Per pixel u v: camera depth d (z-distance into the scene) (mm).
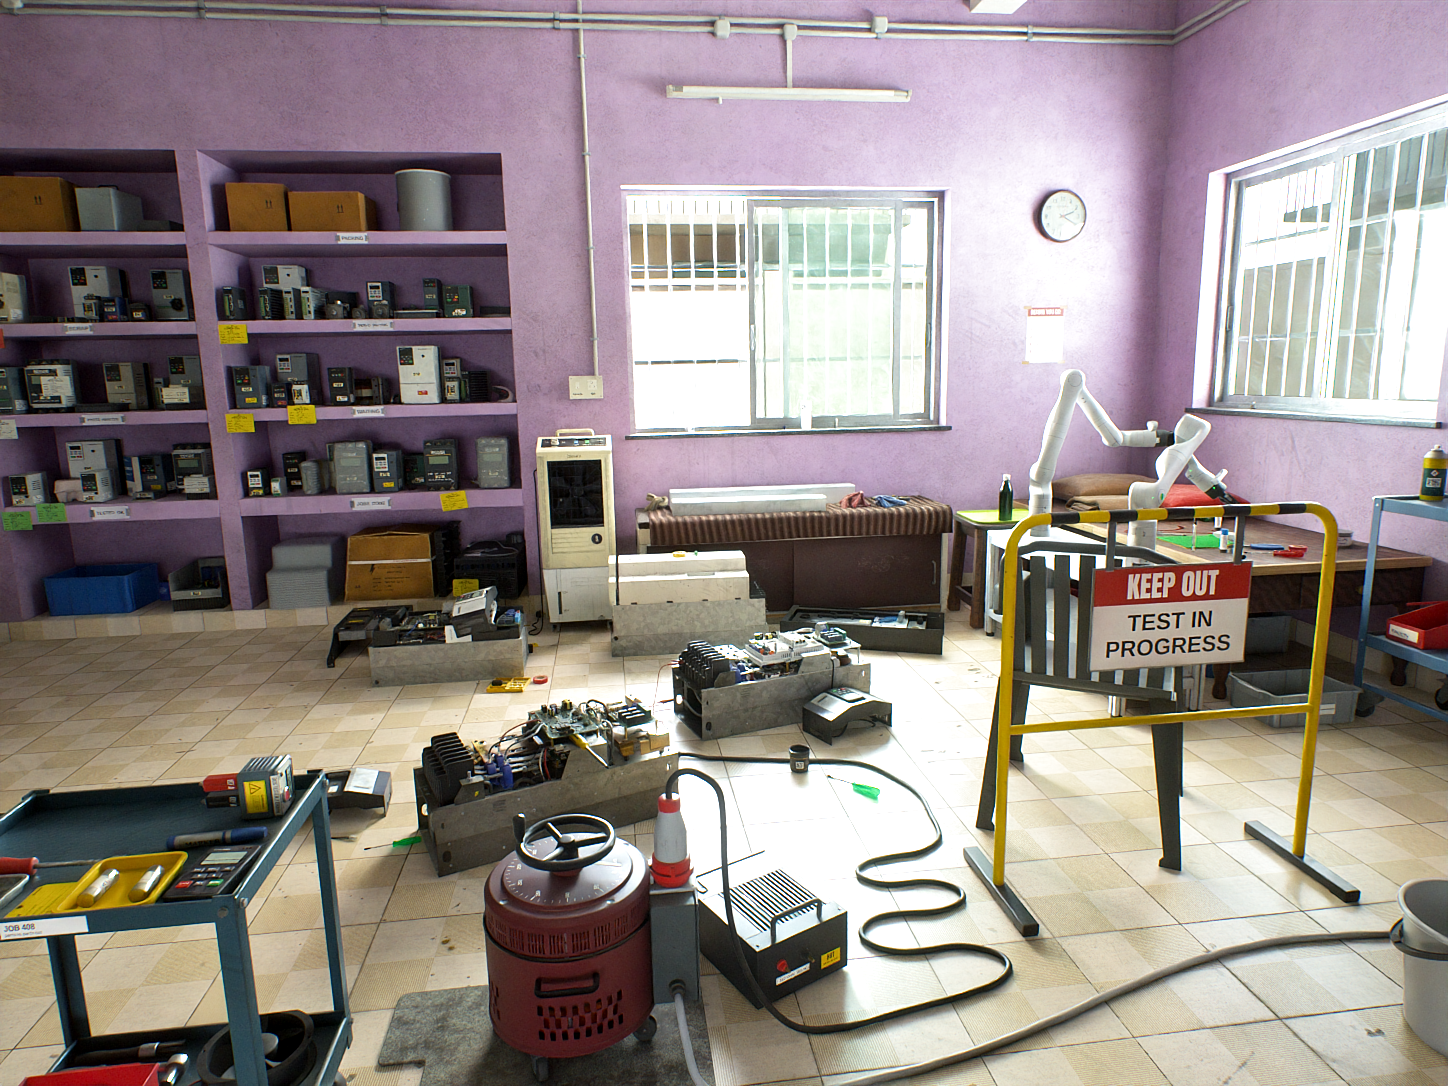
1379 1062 1606
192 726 3300
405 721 3305
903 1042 1678
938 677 3654
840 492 4682
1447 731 3021
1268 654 3853
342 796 2547
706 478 4774
